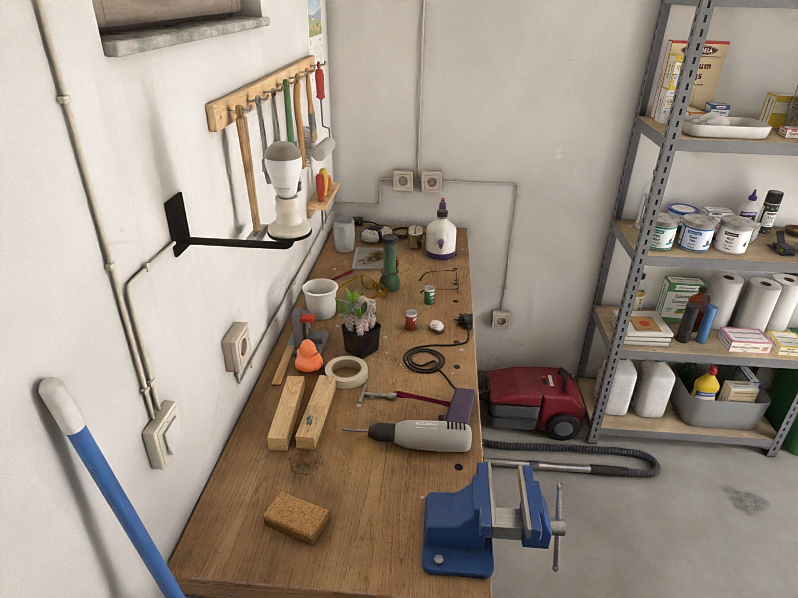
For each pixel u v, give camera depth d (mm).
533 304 2540
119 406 800
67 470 691
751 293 2245
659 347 2218
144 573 901
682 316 2223
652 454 2410
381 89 2121
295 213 903
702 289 2221
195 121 994
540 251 2405
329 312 1675
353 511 1077
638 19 1934
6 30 557
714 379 2355
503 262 2446
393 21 2000
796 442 2394
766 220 2155
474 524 955
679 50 1916
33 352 621
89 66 690
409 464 1185
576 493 2216
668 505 2173
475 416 1322
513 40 1999
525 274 2467
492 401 2423
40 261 624
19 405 604
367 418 1308
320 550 1001
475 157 2223
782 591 1869
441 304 1785
